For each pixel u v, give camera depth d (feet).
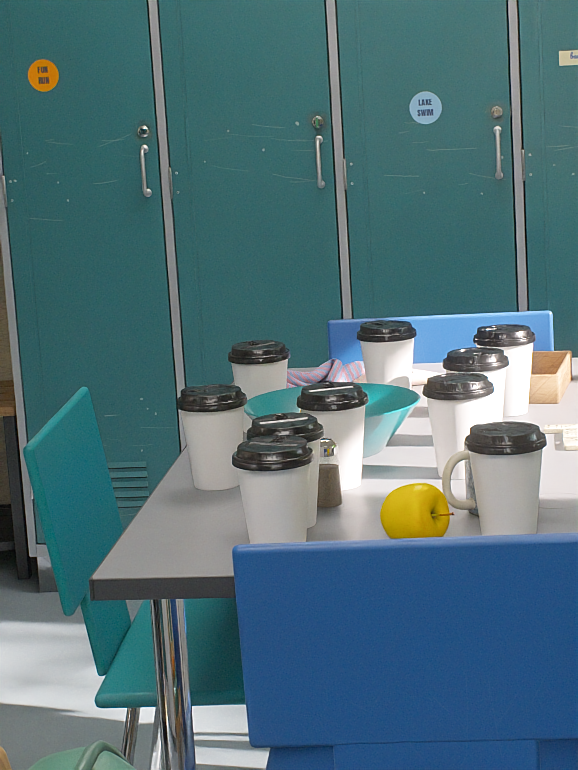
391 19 13.119
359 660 6.196
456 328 10.505
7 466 15.880
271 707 6.285
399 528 6.613
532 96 13.114
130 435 13.980
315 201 13.449
